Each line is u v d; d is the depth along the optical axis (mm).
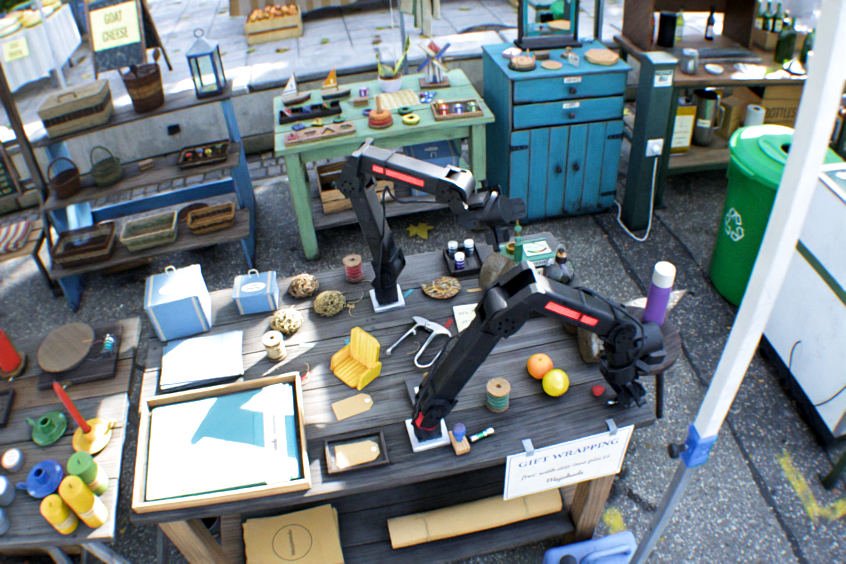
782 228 657
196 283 1582
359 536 1767
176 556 1972
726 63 2898
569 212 3182
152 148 3814
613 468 1435
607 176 3071
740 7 3004
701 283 2809
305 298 1704
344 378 1476
